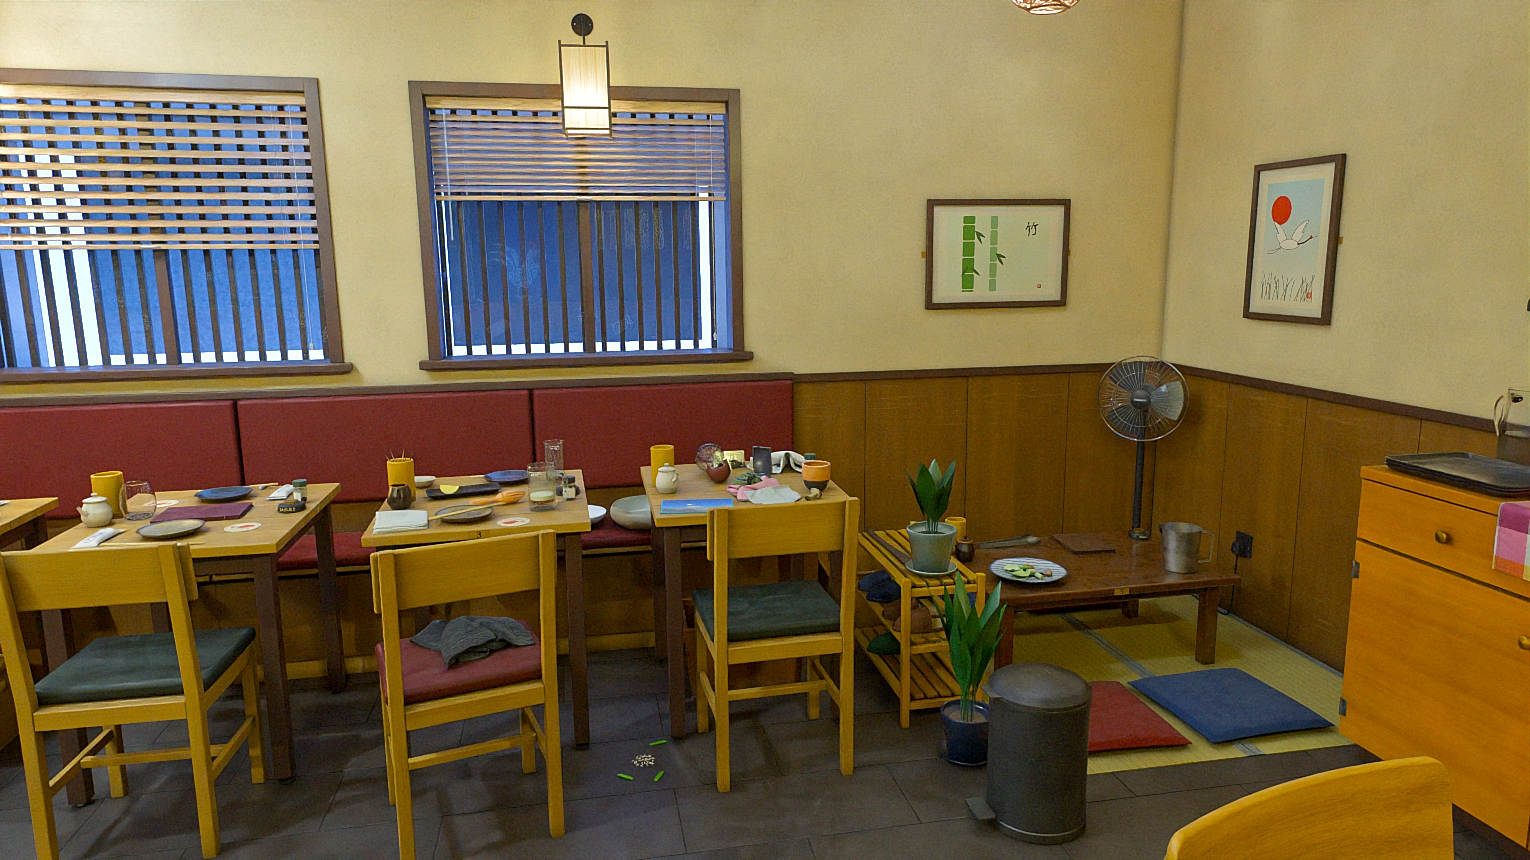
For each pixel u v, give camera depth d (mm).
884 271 4002
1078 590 3234
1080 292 4187
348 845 2454
